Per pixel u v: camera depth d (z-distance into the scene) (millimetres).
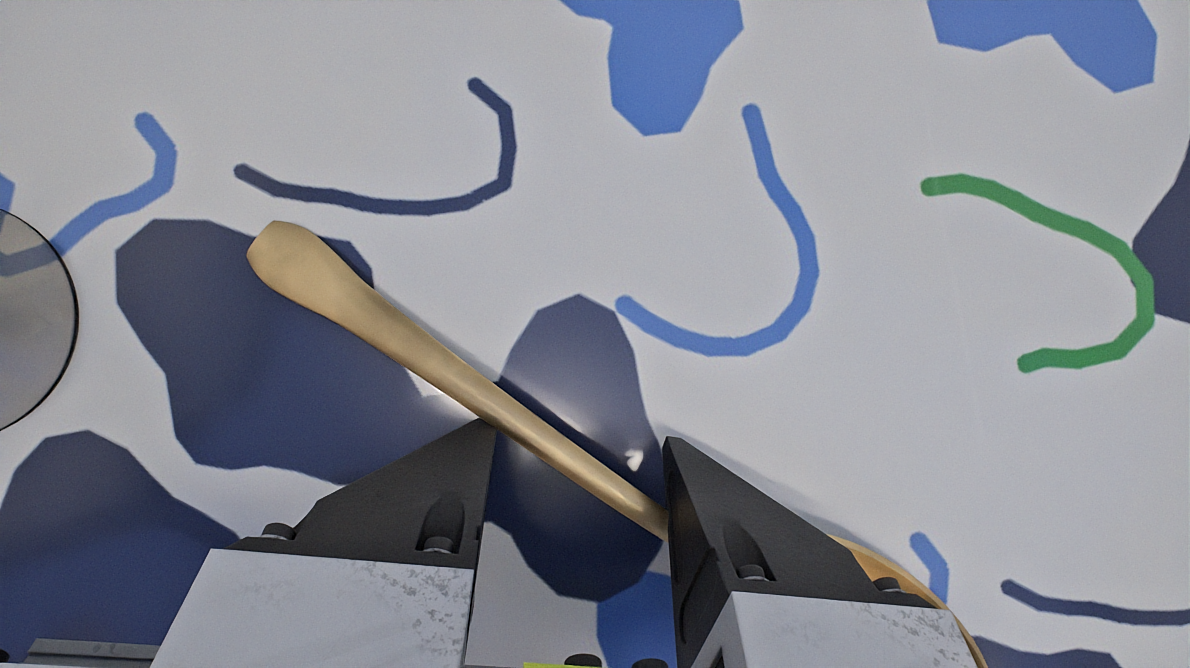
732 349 197
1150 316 204
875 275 200
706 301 197
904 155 202
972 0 205
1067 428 201
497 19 197
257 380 189
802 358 198
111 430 186
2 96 188
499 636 190
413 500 132
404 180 193
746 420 196
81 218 188
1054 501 200
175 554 186
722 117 199
